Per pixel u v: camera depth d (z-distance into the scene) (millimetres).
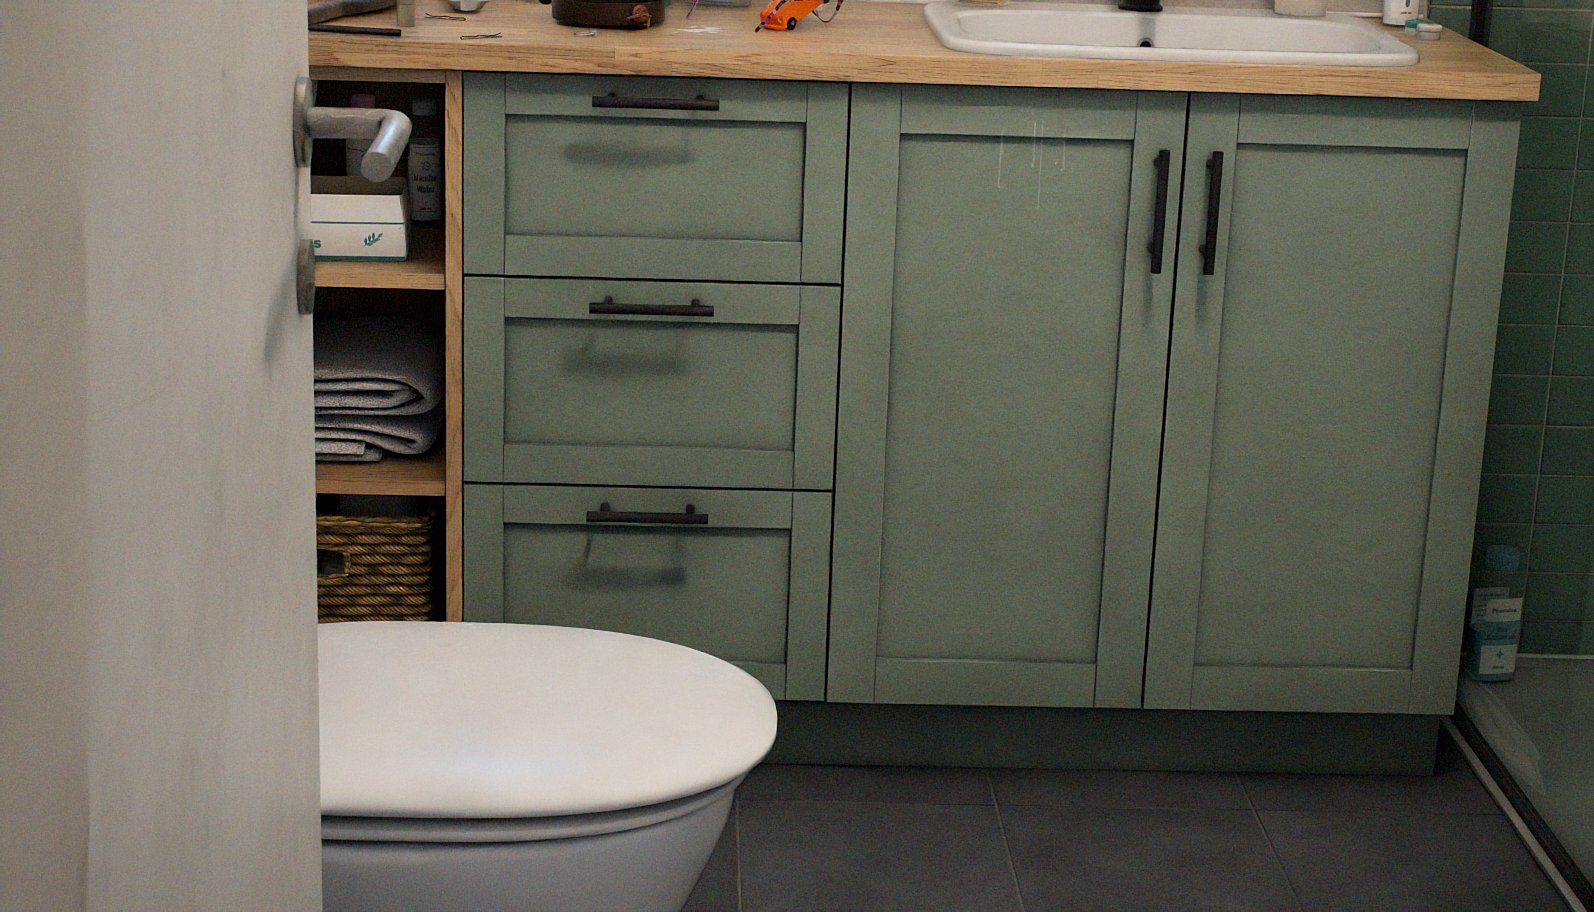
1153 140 2862
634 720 2046
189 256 1093
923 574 3003
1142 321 2919
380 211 2918
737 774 1997
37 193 794
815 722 3101
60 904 844
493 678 2118
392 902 1936
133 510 968
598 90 2828
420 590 3016
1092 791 3069
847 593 2998
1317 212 2899
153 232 1003
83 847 881
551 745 1994
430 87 3243
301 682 1540
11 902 772
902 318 2918
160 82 1014
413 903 1938
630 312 2853
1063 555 3002
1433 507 2991
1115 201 2888
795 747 3109
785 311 2903
